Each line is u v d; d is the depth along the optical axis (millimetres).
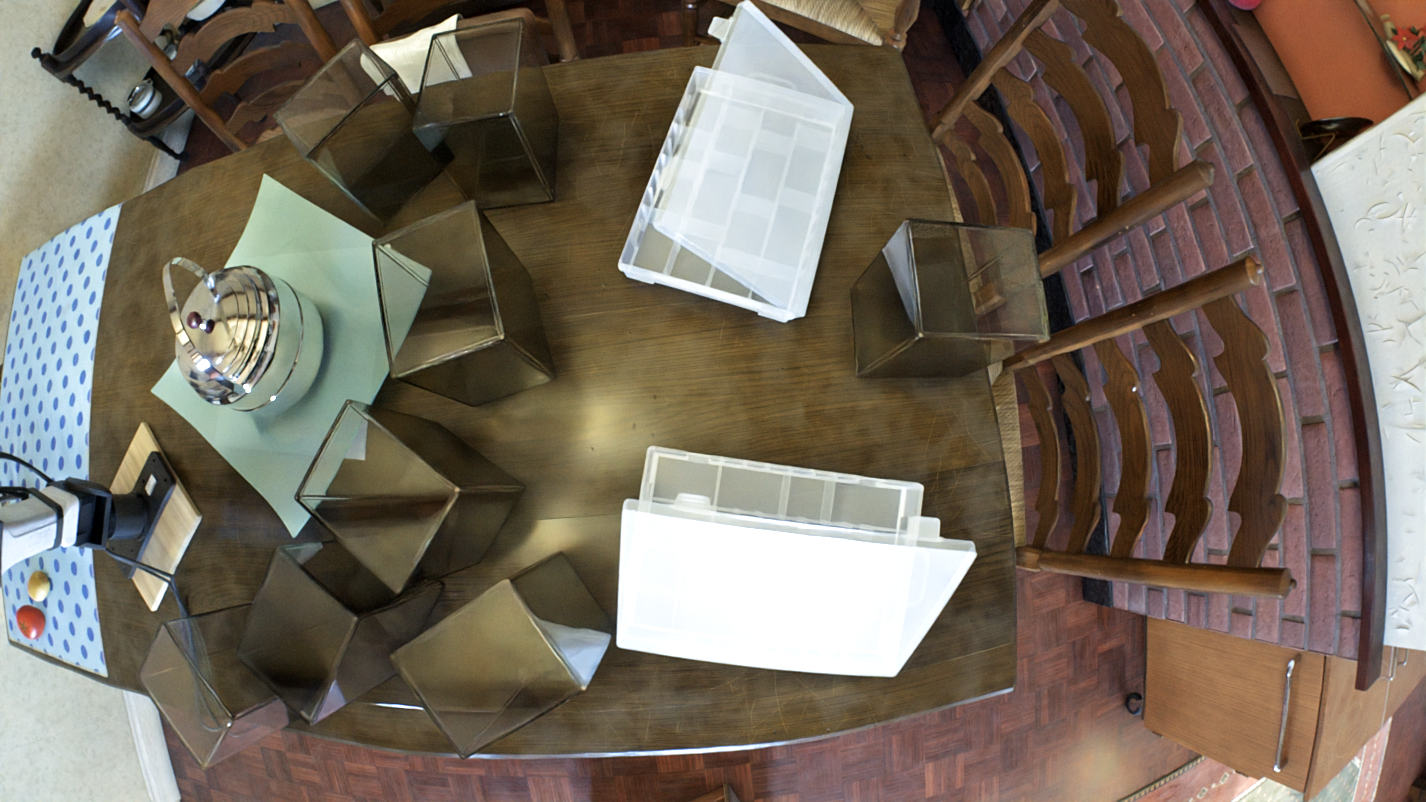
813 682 516
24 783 529
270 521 544
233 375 435
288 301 492
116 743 928
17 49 656
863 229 601
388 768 1160
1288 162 506
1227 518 752
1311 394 549
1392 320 385
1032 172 1304
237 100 1350
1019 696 1189
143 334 588
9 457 327
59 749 703
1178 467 535
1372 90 365
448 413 567
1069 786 1126
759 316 583
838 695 513
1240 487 434
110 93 1098
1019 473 855
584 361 576
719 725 509
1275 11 504
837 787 1159
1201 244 771
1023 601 1237
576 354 577
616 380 572
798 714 510
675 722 510
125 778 903
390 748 499
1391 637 344
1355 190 415
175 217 622
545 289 590
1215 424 788
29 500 333
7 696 595
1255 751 645
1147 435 594
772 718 510
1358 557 433
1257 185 604
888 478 553
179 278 603
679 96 633
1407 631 315
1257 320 659
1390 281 380
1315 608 507
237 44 1228
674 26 1540
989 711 1185
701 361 575
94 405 570
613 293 588
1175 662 974
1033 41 641
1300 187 495
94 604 513
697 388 570
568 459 558
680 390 570
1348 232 446
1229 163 657
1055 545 1261
